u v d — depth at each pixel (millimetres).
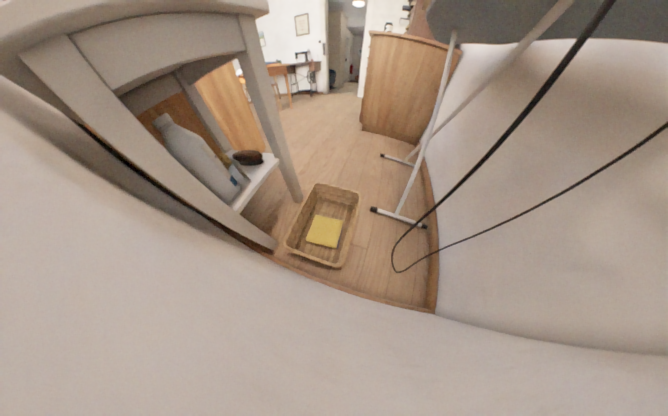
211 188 244
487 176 268
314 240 542
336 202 651
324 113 1432
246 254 279
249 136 650
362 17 1382
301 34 1198
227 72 322
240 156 365
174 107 221
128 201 54
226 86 361
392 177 770
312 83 1983
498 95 169
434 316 280
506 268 156
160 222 85
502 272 163
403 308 361
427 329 133
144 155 70
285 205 662
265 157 417
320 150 923
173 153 138
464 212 365
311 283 325
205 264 86
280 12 814
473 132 329
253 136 679
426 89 577
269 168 381
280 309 88
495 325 124
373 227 593
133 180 112
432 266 457
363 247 545
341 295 302
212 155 213
